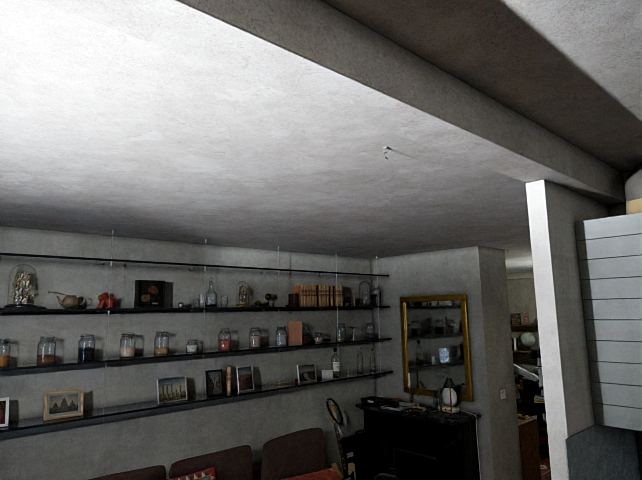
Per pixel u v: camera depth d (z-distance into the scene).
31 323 2.982
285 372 4.250
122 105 1.276
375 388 5.007
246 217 2.808
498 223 3.156
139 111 1.316
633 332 1.573
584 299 1.694
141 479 2.999
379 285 5.096
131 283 3.432
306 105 1.297
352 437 4.657
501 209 2.710
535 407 6.057
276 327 4.246
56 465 2.976
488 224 3.187
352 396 4.768
